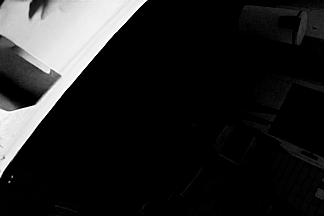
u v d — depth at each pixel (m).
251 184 1.507
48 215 1.226
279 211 1.631
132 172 1.675
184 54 1.623
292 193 1.800
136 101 1.445
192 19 1.549
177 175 2.190
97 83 1.189
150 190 1.952
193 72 1.781
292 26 1.573
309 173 1.816
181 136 1.992
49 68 0.158
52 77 0.164
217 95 1.811
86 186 1.386
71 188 1.302
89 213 1.478
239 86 2.507
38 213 1.179
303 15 1.600
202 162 1.962
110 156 1.450
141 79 1.409
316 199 1.674
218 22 1.793
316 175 1.776
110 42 1.155
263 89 2.516
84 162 1.311
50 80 0.165
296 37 1.659
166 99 1.657
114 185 1.578
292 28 1.617
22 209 1.093
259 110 1.507
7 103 0.179
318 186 1.723
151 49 1.379
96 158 1.367
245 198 1.421
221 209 1.455
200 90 1.779
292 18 1.572
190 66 1.725
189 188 1.855
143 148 1.667
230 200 1.454
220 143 2.066
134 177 1.715
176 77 1.653
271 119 2.273
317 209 1.629
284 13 1.690
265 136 1.379
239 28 2.024
